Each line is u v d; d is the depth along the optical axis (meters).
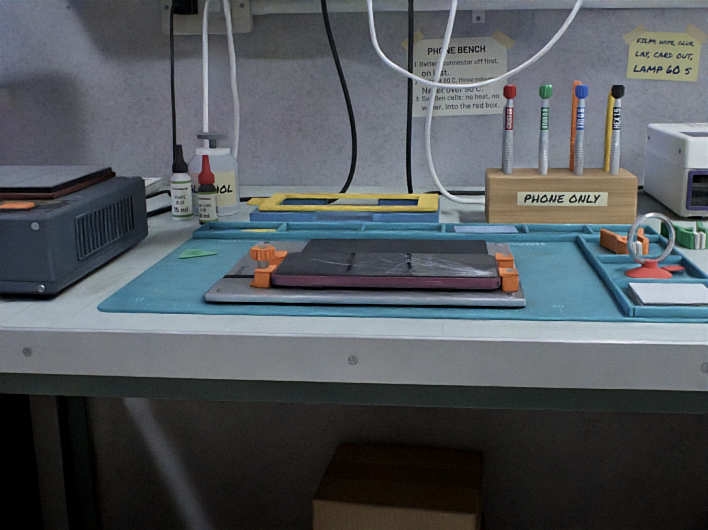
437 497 1.073
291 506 1.328
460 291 0.620
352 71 1.170
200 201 0.926
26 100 1.227
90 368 0.584
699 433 1.234
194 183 0.978
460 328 0.572
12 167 0.819
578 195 0.887
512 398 0.590
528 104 1.156
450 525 1.043
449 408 1.265
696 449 1.240
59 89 1.218
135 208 0.803
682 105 1.135
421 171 1.191
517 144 1.169
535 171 0.930
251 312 0.606
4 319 0.604
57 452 1.350
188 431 1.318
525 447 1.267
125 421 1.325
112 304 0.627
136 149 1.226
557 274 0.696
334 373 0.567
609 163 0.897
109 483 1.353
